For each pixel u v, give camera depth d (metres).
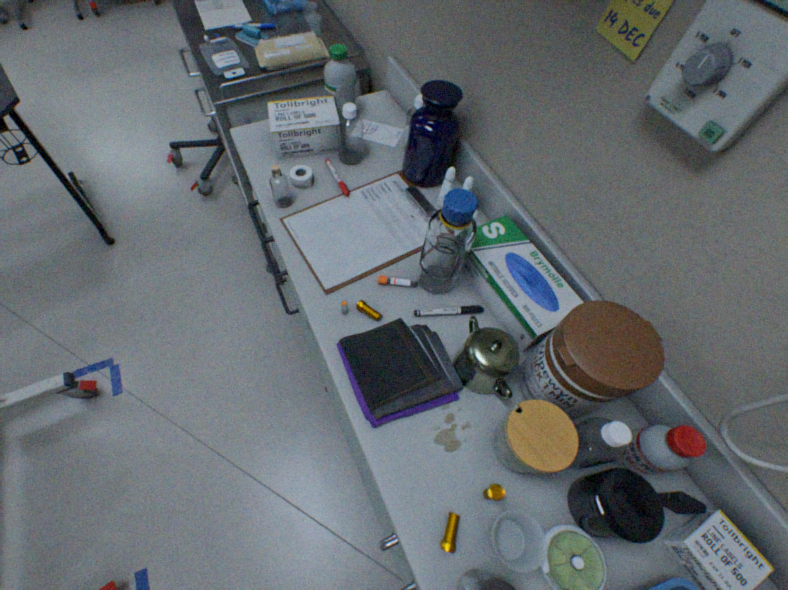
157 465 1.437
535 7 0.590
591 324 0.530
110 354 1.652
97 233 1.978
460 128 0.876
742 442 0.530
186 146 2.146
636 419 0.651
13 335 1.690
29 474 1.416
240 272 1.870
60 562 1.285
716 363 0.525
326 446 1.478
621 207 0.574
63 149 2.288
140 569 1.278
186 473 1.425
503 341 0.622
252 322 1.737
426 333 0.716
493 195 0.817
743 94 0.377
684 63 0.413
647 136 0.504
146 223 2.015
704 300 0.510
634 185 0.544
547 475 0.606
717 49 0.378
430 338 0.711
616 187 0.571
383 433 0.634
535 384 0.618
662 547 0.560
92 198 2.097
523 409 0.553
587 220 0.640
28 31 2.938
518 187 0.767
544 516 0.578
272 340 1.695
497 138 0.773
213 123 2.327
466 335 0.724
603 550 0.557
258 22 1.247
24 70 2.683
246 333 1.710
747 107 0.378
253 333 1.710
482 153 0.834
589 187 0.614
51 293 1.798
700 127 0.420
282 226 0.850
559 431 0.539
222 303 1.784
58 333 1.697
